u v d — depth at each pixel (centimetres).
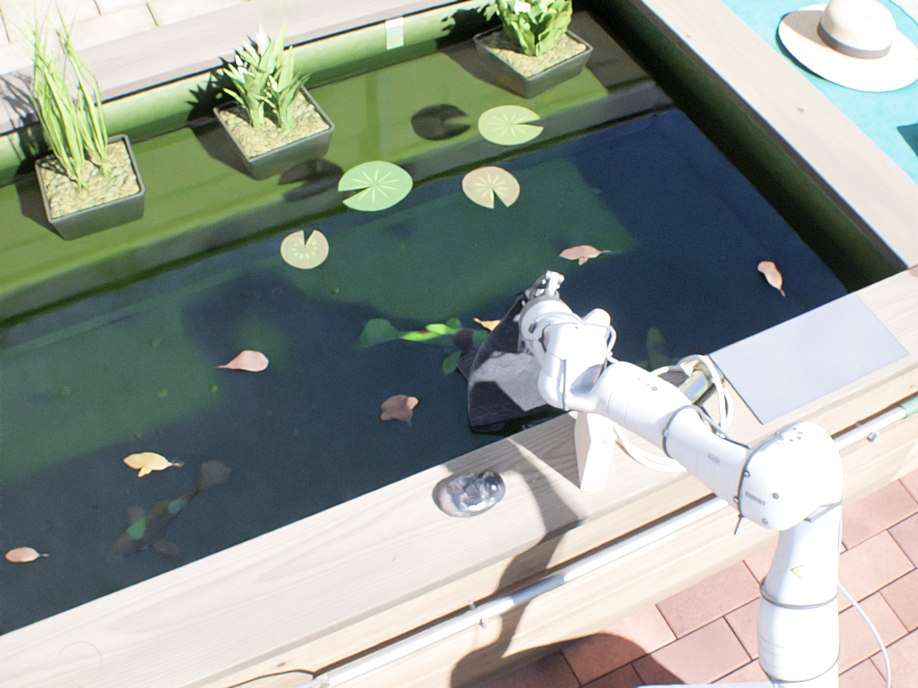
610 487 153.2
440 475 154.1
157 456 164.3
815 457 105.9
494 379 170.8
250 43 218.8
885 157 200.1
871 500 216.2
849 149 201.2
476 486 149.4
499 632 173.4
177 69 214.0
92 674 133.6
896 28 269.0
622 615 196.7
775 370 166.3
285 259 191.5
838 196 193.5
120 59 215.5
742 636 197.3
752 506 107.0
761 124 207.8
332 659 151.2
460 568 144.8
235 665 135.4
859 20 250.7
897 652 194.7
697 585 204.0
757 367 166.6
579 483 153.6
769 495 104.7
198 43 218.9
